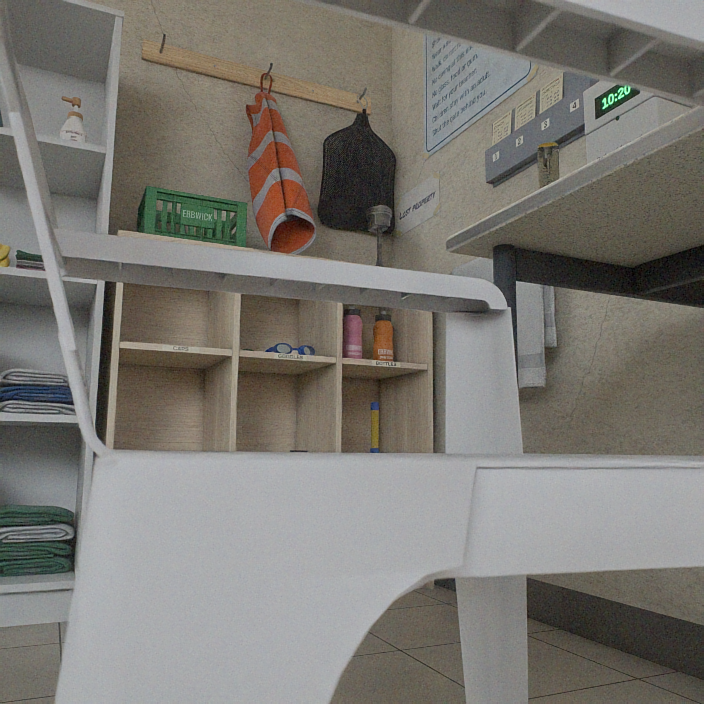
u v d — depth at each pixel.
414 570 0.256
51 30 1.875
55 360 1.978
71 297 1.859
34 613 1.573
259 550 0.241
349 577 0.248
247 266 0.639
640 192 0.747
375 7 0.256
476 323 0.773
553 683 1.208
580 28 0.292
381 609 0.249
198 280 0.662
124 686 0.219
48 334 1.979
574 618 1.541
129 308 2.087
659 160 0.665
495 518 0.279
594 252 0.972
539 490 0.286
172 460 0.239
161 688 0.222
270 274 0.646
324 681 0.238
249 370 2.190
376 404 2.269
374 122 2.575
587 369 1.559
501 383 0.753
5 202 1.975
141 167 2.169
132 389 2.060
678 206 0.788
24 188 2.000
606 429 1.493
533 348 1.598
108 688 0.218
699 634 1.249
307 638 0.239
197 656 0.227
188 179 2.231
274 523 0.244
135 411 2.055
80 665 0.221
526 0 0.272
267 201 2.022
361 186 2.445
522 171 1.835
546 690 1.172
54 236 0.518
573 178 0.744
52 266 0.280
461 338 0.765
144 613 0.226
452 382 0.758
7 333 1.933
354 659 1.334
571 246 0.945
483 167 2.010
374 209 2.358
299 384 2.267
